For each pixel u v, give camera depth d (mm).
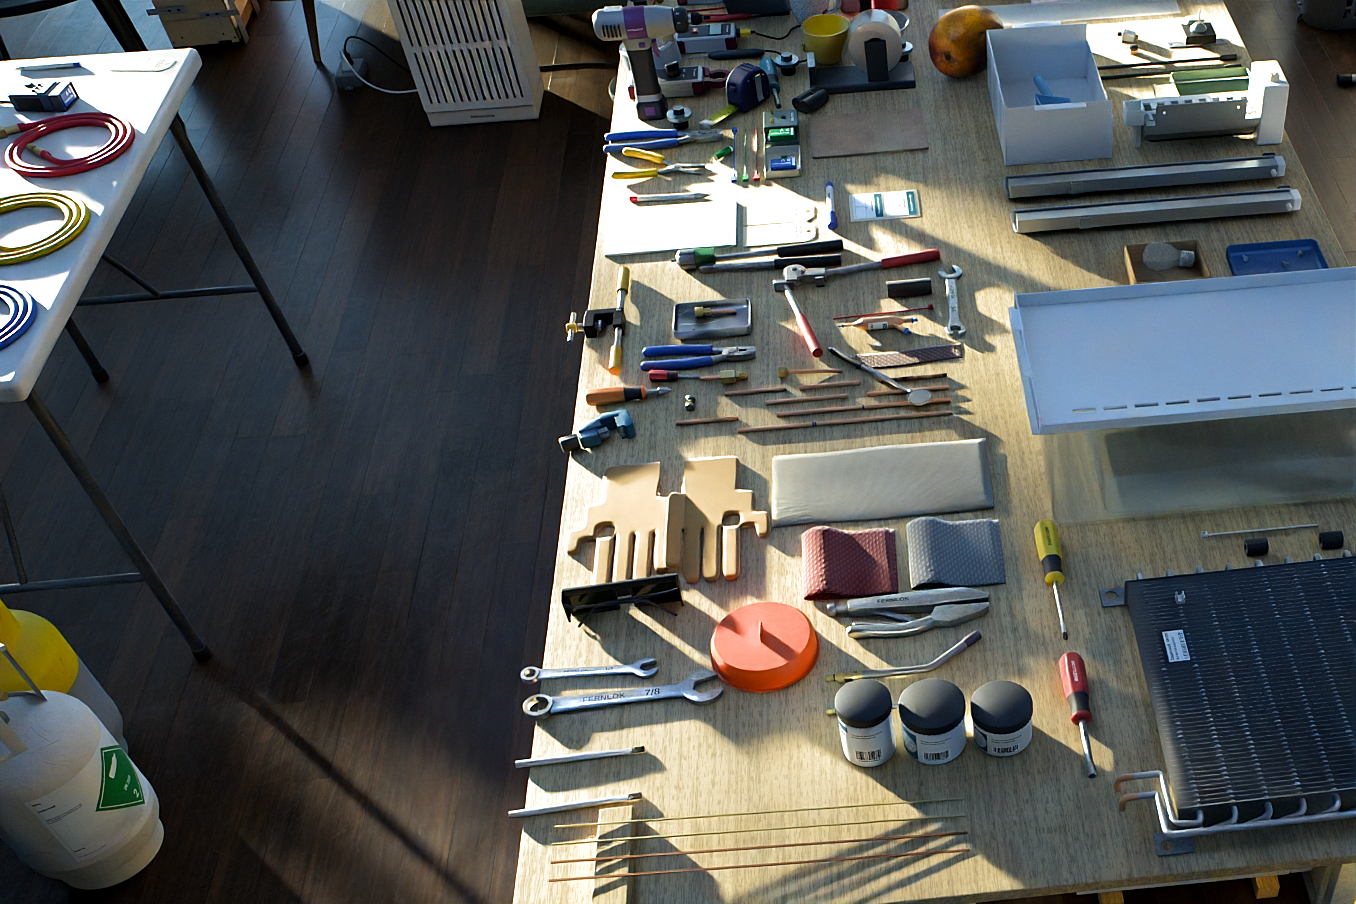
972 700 1660
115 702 2839
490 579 3041
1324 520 1930
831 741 1701
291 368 3536
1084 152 2534
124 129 2794
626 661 1791
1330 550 1892
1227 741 1634
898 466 2012
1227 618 1755
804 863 1590
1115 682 1751
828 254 2369
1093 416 1814
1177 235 2383
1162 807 1583
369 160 4179
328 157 4195
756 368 2174
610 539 1925
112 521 2635
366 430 3374
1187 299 1967
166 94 2906
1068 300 1964
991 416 2087
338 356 3564
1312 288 1978
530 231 3914
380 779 2700
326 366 3539
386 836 2614
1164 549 1900
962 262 2346
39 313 2414
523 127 4284
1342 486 1973
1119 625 1813
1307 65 4427
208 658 2906
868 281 2316
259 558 3098
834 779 1665
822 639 1808
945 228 2412
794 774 1671
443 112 4264
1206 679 1697
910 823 1622
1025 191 2436
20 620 2510
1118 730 1703
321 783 2697
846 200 2476
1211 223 2404
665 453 2050
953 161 2552
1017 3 2951
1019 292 2287
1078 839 1603
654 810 1641
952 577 1863
